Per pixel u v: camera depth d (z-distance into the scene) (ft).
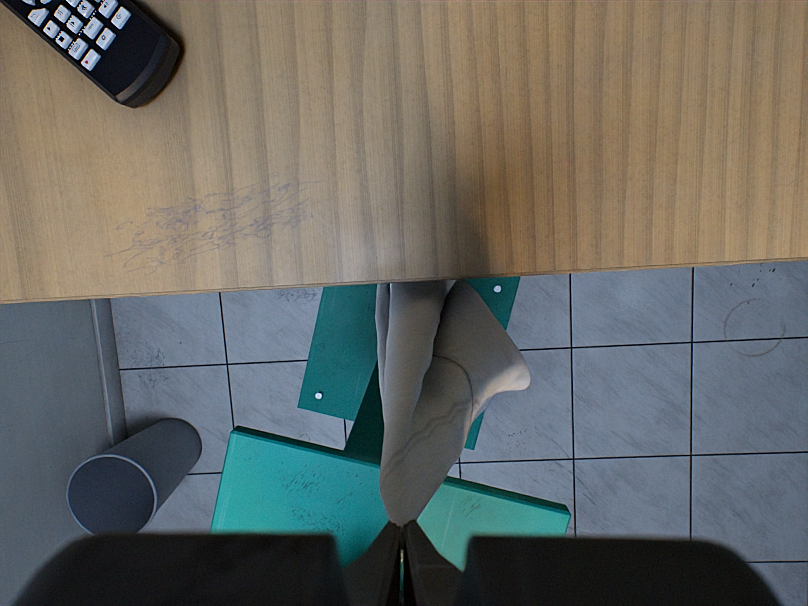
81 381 3.777
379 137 1.000
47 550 3.388
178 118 1.009
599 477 4.155
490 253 1.022
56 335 3.552
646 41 0.961
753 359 3.986
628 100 0.975
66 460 3.590
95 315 3.923
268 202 1.024
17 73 1.009
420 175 1.007
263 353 4.119
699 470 4.117
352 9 0.971
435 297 1.090
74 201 1.038
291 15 0.977
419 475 0.500
